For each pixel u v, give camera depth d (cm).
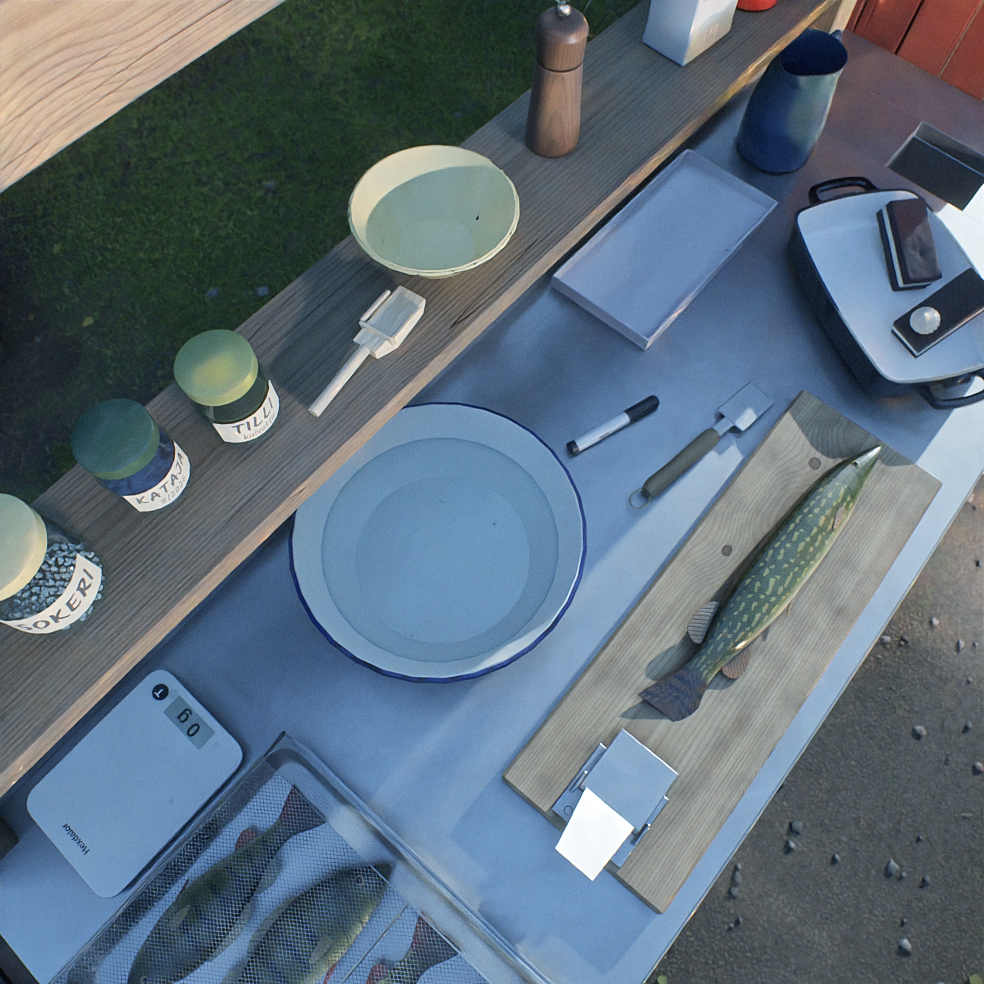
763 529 89.8
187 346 57.4
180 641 86.3
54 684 55.9
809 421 95.7
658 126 79.3
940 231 104.9
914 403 99.7
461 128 236.3
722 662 82.3
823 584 87.2
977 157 119.2
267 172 229.0
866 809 159.4
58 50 39.6
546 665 85.7
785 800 160.1
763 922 150.7
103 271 213.8
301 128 236.4
